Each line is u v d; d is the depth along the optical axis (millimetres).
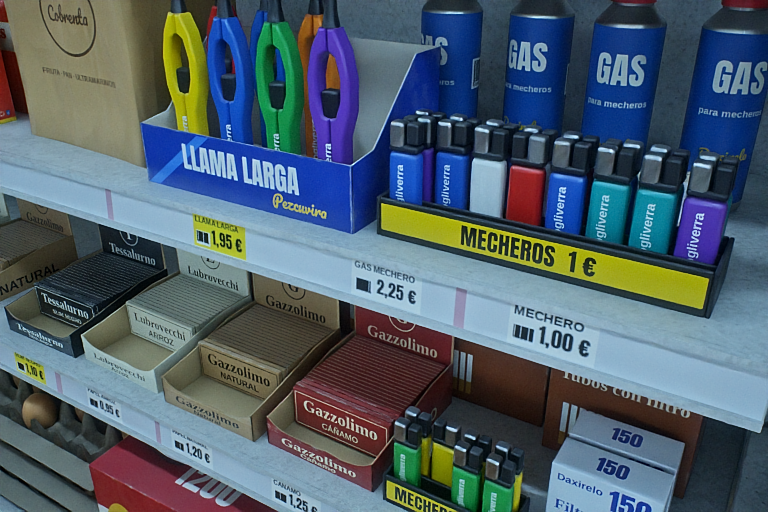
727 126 516
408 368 712
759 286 445
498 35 712
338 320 772
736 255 485
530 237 449
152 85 634
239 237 550
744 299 430
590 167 454
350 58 499
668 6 621
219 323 807
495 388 713
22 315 875
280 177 532
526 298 430
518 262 461
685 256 425
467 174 490
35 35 687
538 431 698
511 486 542
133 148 650
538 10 559
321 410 674
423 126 478
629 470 544
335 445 677
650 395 408
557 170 448
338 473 641
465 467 558
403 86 529
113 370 785
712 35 502
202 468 702
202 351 758
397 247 496
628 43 516
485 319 455
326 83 570
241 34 545
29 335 846
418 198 496
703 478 640
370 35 790
